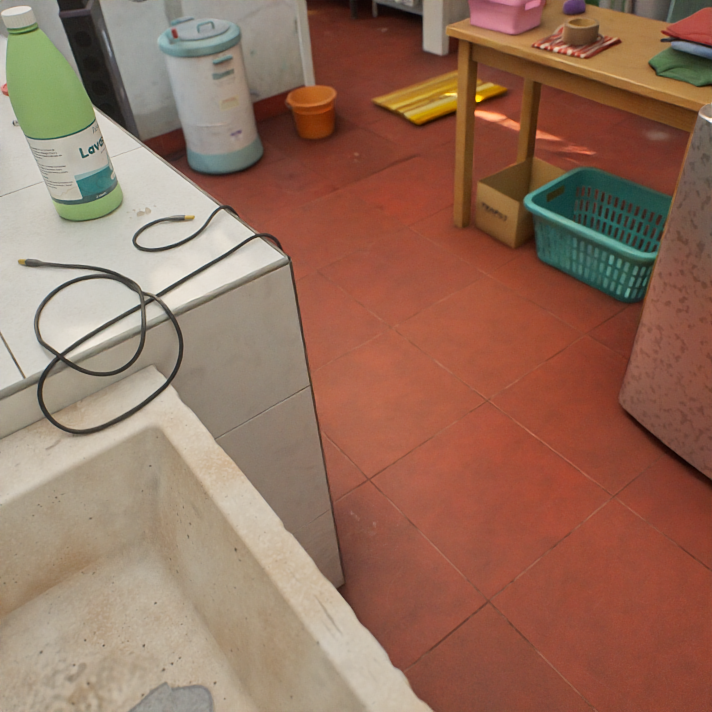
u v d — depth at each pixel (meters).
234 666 0.752
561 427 1.897
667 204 2.303
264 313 0.987
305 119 3.330
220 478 0.755
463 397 2.011
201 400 1.000
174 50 2.805
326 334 2.272
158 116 3.266
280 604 0.655
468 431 1.911
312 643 0.619
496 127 3.348
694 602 1.498
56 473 0.780
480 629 1.489
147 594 0.858
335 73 4.060
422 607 1.537
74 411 0.851
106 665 0.795
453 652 1.456
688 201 1.424
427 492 1.768
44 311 0.911
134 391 0.870
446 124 3.416
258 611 0.692
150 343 0.890
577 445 1.846
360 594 1.571
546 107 3.477
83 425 0.832
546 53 1.961
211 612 0.781
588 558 1.595
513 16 2.055
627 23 2.099
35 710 0.763
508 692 1.388
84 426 0.830
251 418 1.092
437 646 1.469
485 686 1.400
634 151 3.058
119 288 0.938
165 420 0.828
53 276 0.973
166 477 0.830
